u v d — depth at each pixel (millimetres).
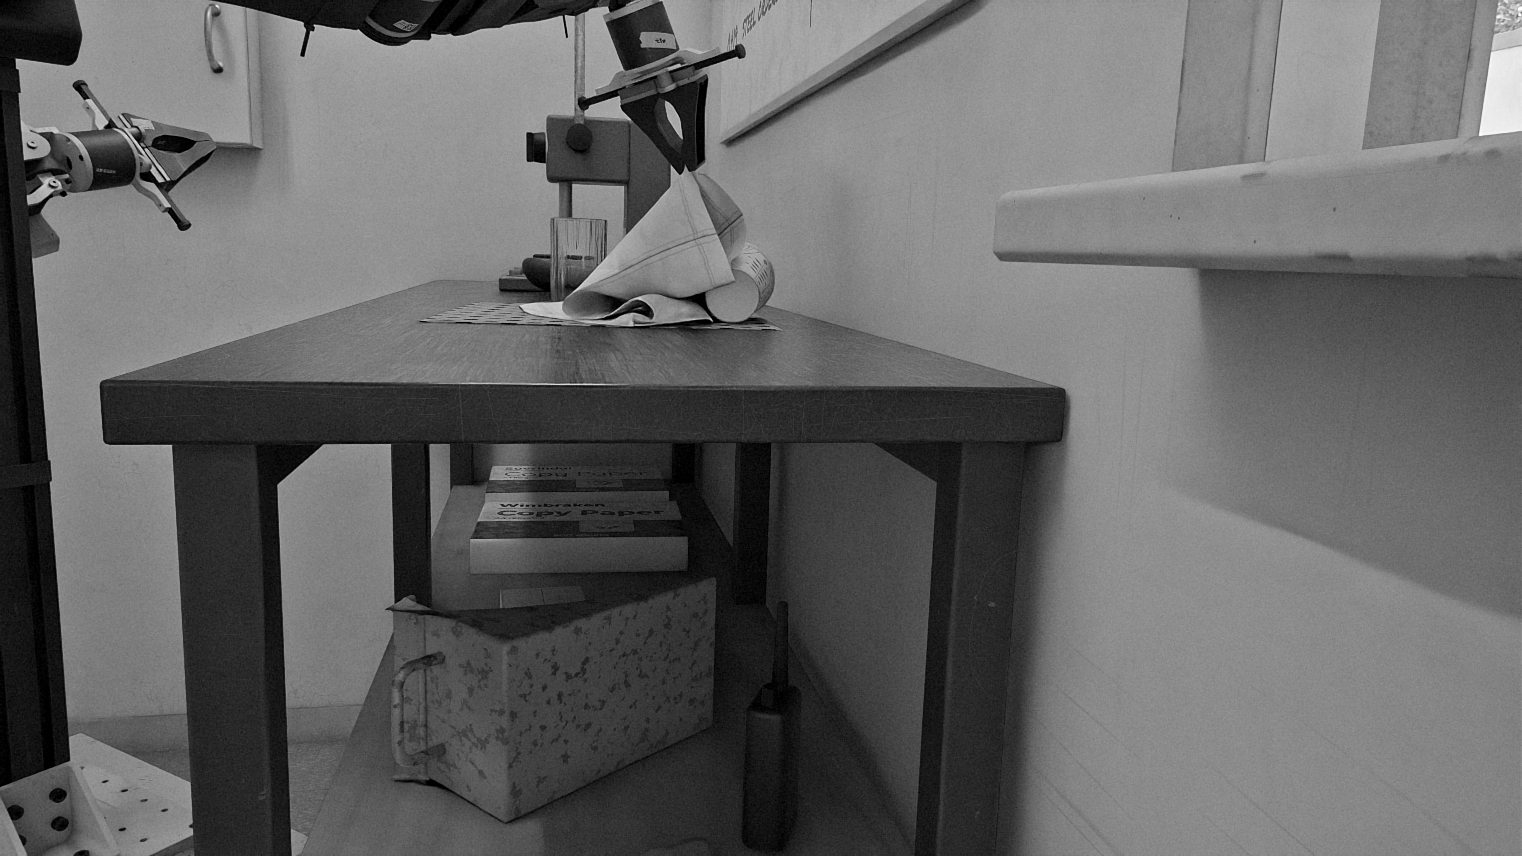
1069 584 602
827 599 1129
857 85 1021
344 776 893
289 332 781
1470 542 341
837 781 910
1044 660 632
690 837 816
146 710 1986
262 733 558
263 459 546
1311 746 411
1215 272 470
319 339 736
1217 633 469
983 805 649
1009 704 681
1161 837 512
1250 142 436
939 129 804
